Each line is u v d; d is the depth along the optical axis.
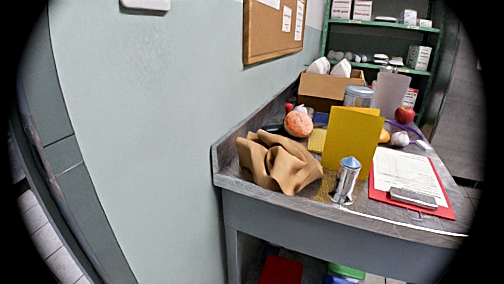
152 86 0.274
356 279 0.761
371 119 0.397
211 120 0.428
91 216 0.218
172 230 0.371
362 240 0.391
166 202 0.343
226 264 0.681
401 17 1.775
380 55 1.863
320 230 0.422
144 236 0.306
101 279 0.280
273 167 0.399
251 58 0.514
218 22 0.384
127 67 0.233
